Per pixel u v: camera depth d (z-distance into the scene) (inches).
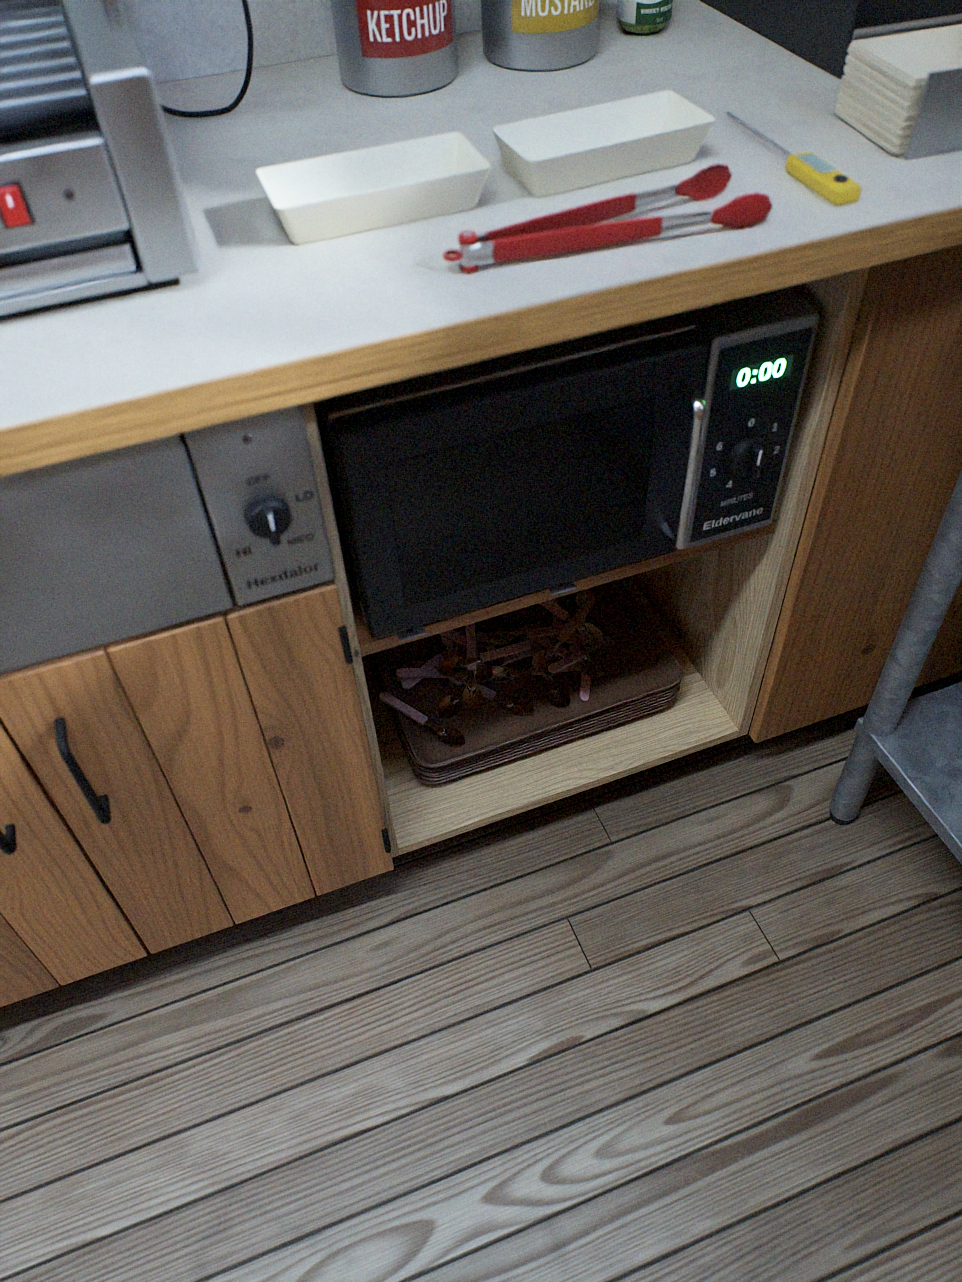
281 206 35.22
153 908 47.48
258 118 41.60
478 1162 47.05
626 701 55.84
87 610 34.03
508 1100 48.87
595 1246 44.58
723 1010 51.47
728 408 40.01
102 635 35.01
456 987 52.77
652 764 56.76
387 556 38.96
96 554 32.61
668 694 57.13
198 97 43.43
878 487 45.24
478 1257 44.45
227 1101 49.29
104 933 47.45
